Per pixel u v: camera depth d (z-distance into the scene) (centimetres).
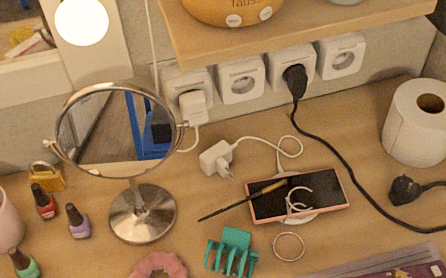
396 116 80.7
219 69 78.2
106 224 80.7
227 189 83.8
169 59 78.0
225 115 92.7
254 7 51.1
